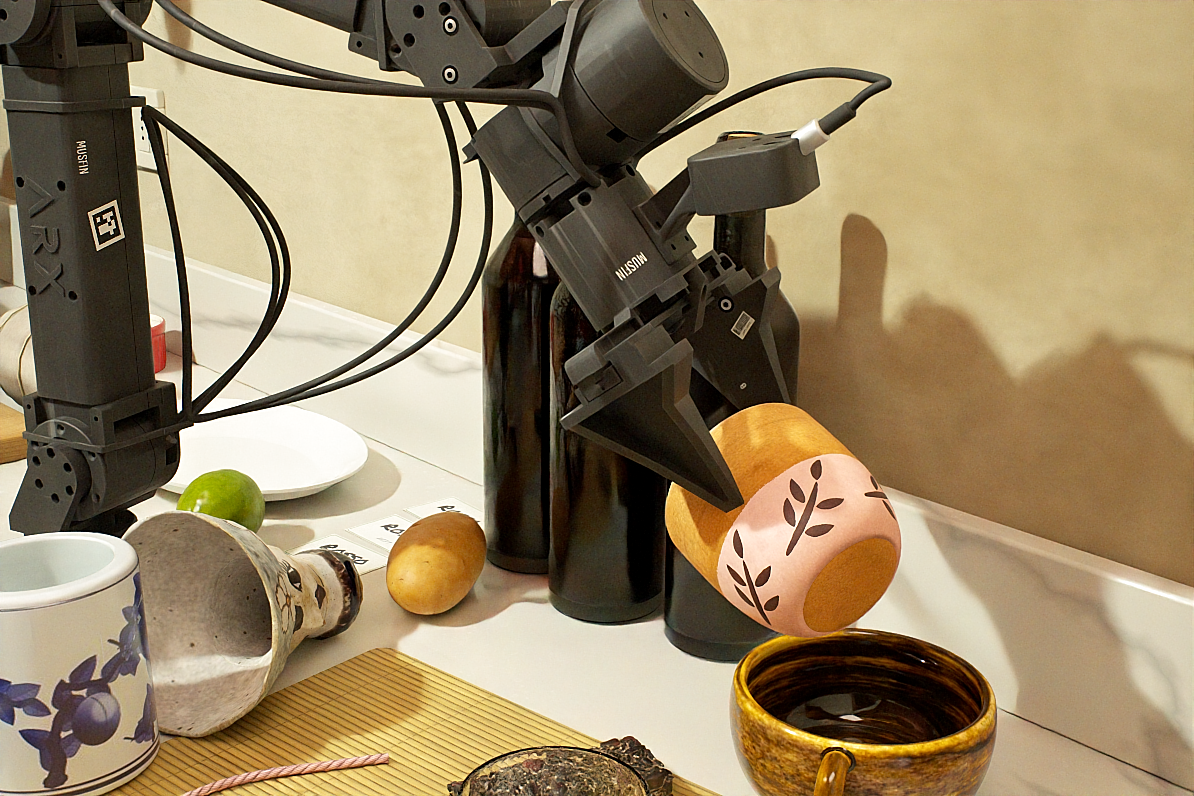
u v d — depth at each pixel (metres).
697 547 0.682
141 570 0.824
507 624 0.925
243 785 0.741
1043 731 0.806
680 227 0.673
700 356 0.742
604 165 0.668
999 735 0.801
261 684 0.803
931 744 0.678
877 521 0.654
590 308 0.678
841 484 0.656
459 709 0.816
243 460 1.191
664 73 0.624
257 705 0.818
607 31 0.629
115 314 0.832
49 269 0.817
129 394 0.849
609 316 0.672
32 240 0.817
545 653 0.888
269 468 1.173
